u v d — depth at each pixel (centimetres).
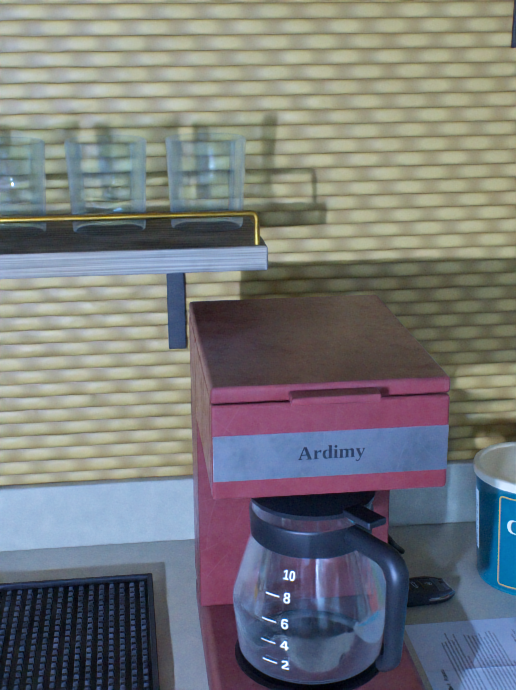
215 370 87.6
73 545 130.5
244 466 85.7
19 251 102.0
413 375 86.2
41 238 107.6
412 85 121.0
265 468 86.0
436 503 135.0
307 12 117.3
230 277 124.9
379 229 125.4
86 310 123.9
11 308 122.8
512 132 124.0
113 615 114.3
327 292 126.8
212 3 115.8
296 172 122.2
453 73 121.2
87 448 128.8
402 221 125.5
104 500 129.3
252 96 119.2
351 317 102.0
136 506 130.1
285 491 86.9
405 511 134.8
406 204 124.9
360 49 119.1
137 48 116.2
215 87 118.4
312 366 88.4
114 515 130.1
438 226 126.2
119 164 119.5
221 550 107.8
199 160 120.5
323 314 103.0
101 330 124.8
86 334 124.7
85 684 103.3
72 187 119.6
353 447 86.4
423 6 118.6
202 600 109.2
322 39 118.3
